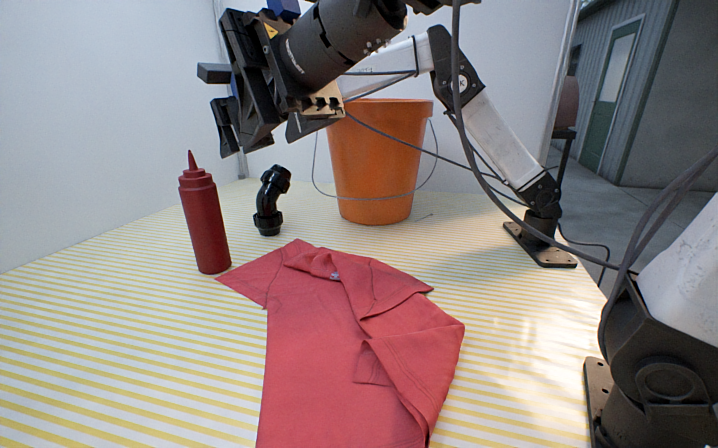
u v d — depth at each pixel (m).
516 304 0.479
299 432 0.296
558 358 0.383
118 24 0.695
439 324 0.412
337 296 0.492
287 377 0.353
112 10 0.680
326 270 0.551
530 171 0.580
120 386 0.344
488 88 0.871
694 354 0.207
